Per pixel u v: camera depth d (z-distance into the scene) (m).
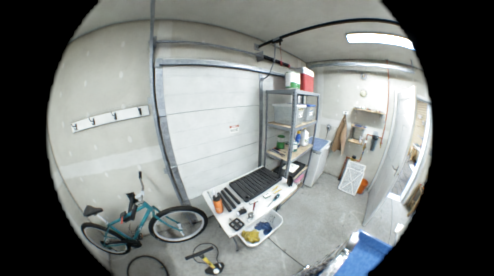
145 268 0.474
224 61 1.123
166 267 0.608
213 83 1.120
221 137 1.318
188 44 0.912
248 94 1.403
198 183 1.264
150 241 0.884
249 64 1.374
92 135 0.556
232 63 1.181
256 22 0.949
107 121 0.634
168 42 0.747
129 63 0.654
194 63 0.916
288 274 0.594
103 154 0.646
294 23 0.880
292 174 1.624
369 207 0.944
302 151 1.535
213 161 1.324
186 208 0.899
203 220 1.050
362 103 1.442
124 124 0.754
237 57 1.255
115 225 0.681
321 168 2.038
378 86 1.095
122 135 0.756
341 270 0.145
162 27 0.709
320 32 0.928
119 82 0.646
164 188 1.079
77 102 0.392
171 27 0.757
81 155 0.472
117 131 0.720
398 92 0.743
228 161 1.452
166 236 1.040
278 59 1.661
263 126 1.683
